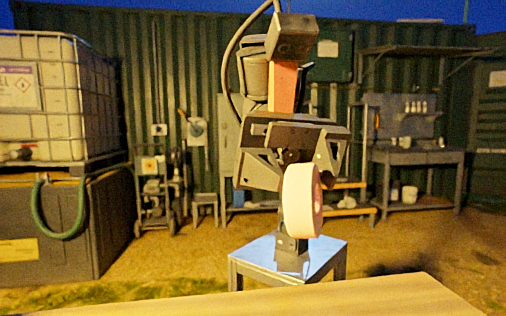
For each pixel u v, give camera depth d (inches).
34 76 87.53
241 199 141.21
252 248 41.79
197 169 149.12
